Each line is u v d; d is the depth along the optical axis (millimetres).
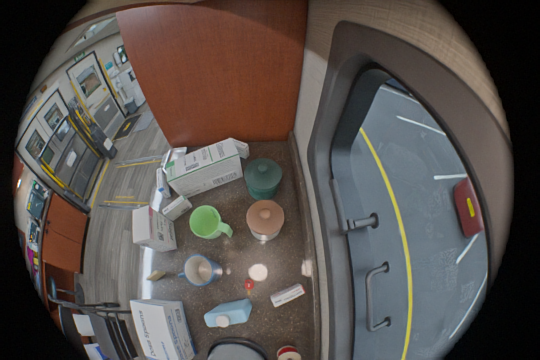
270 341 291
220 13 228
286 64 381
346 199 320
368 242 268
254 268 415
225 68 383
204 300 357
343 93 239
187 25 239
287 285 387
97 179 1678
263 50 341
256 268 415
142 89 377
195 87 425
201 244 449
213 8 211
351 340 167
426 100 63
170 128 556
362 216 298
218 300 361
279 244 452
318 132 331
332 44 181
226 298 366
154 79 361
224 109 517
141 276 371
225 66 378
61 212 721
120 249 1182
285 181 562
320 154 365
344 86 226
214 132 606
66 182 1063
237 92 462
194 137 617
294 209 508
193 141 636
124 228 1317
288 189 546
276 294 359
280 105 515
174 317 271
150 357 146
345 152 352
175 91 422
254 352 243
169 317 252
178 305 320
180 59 328
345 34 136
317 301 312
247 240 459
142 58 281
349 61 167
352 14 105
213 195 537
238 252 440
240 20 255
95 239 1181
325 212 320
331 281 254
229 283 390
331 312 225
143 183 1631
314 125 349
